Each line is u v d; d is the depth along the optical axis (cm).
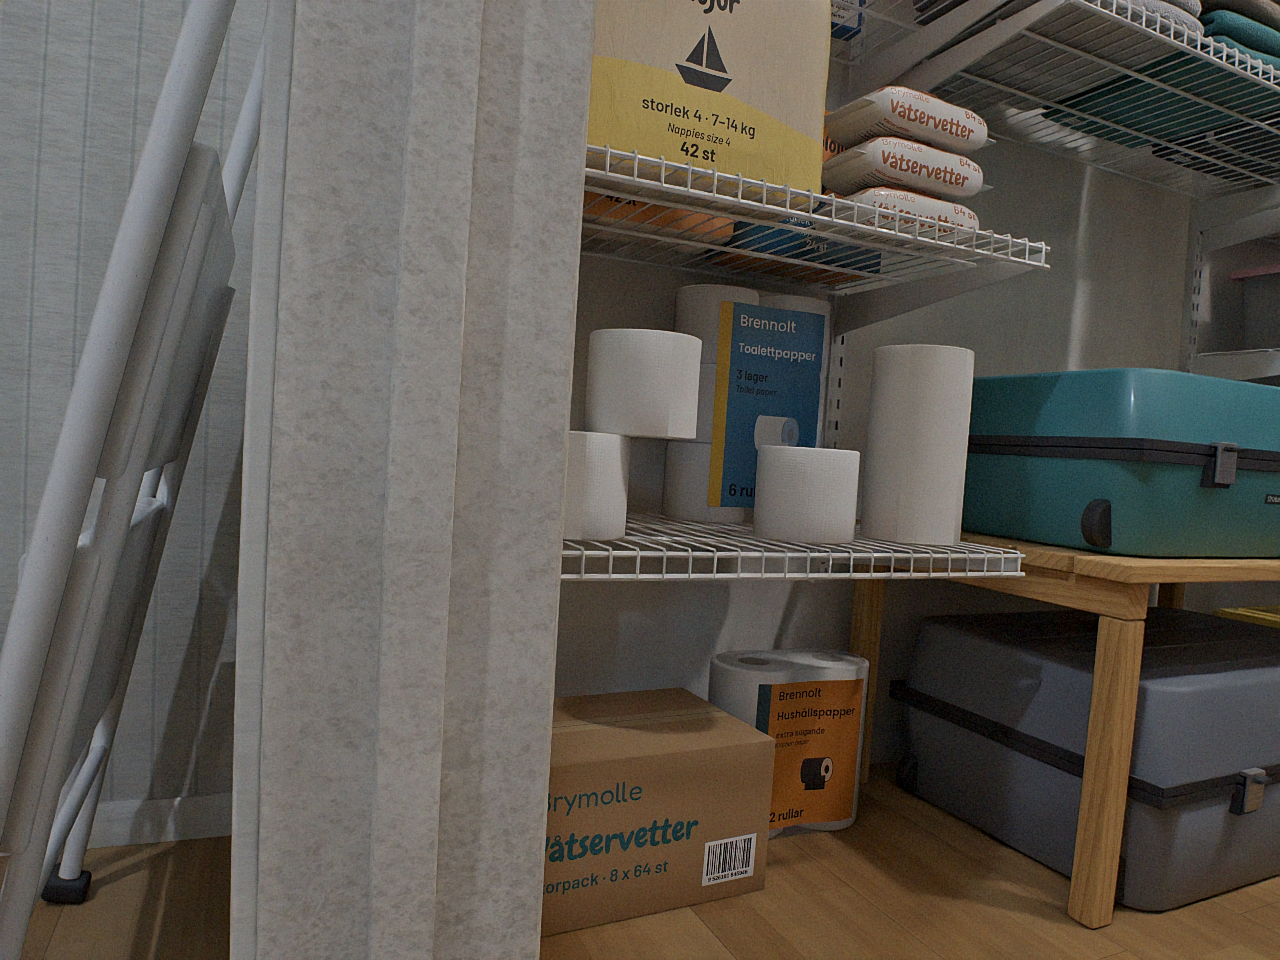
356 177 33.7
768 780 93.6
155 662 94.8
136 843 94.4
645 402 78.1
